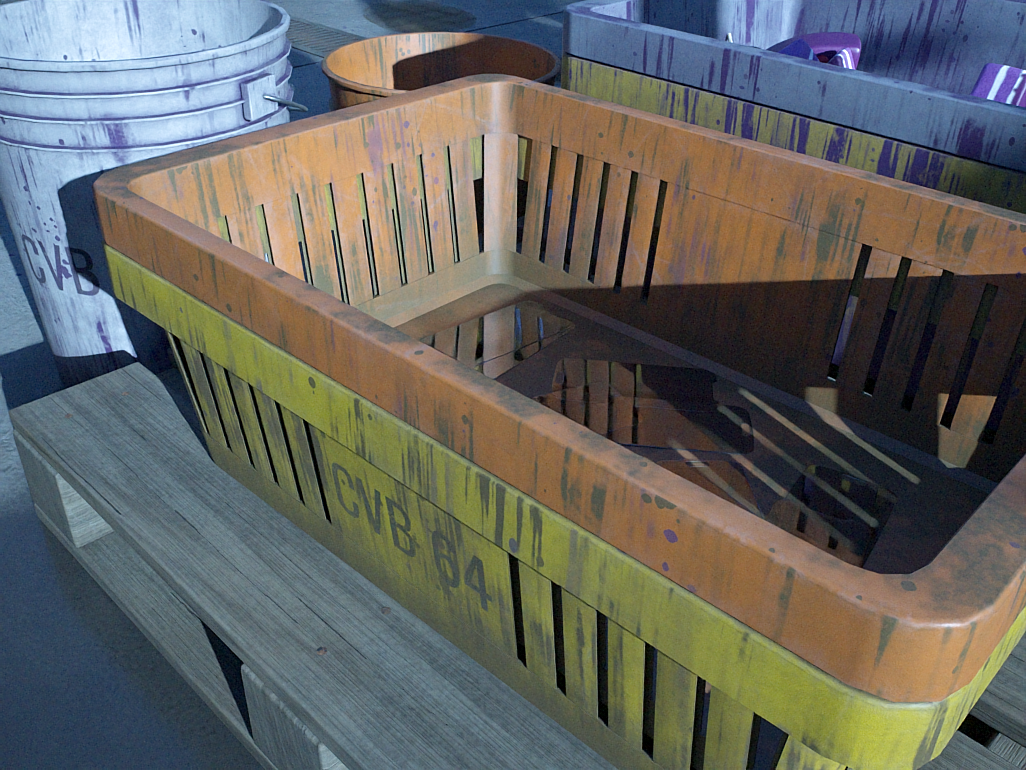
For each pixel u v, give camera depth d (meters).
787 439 0.736
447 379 0.461
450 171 0.883
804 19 1.174
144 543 0.697
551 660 0.536
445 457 0.482
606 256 0.864
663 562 0.403
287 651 0.615
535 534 0.455
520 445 0.439
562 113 0.852
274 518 0.721
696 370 0.816
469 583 0.560
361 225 0.822
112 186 0.654
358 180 0.813
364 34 2.441
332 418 0.544
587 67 0.948
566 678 0.534
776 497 0.678
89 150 0.857
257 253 0.757
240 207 0.735
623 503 0.406
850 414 0.746
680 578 0.399
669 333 0.840
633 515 0.404
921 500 0.677
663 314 0.839
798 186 0.724
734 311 0.791
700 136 0.767
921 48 1.089
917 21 1.085
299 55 2.263
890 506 0.671
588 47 0.937
